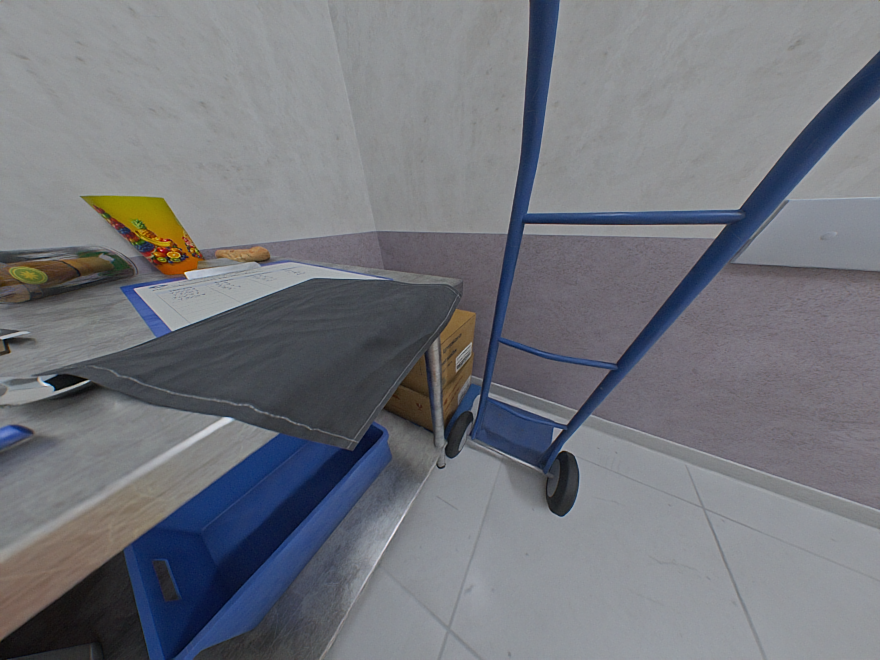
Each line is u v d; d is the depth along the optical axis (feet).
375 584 1.700
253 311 0.658
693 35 1.016
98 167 1.040
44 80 0.887
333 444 0.495
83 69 0.944
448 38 1.393
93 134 1.005
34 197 0.940
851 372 1.427
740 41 0.974
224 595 1.233
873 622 1.497
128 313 0.701
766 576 1.693
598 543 1.881
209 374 0.413
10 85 0.841
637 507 2.100
